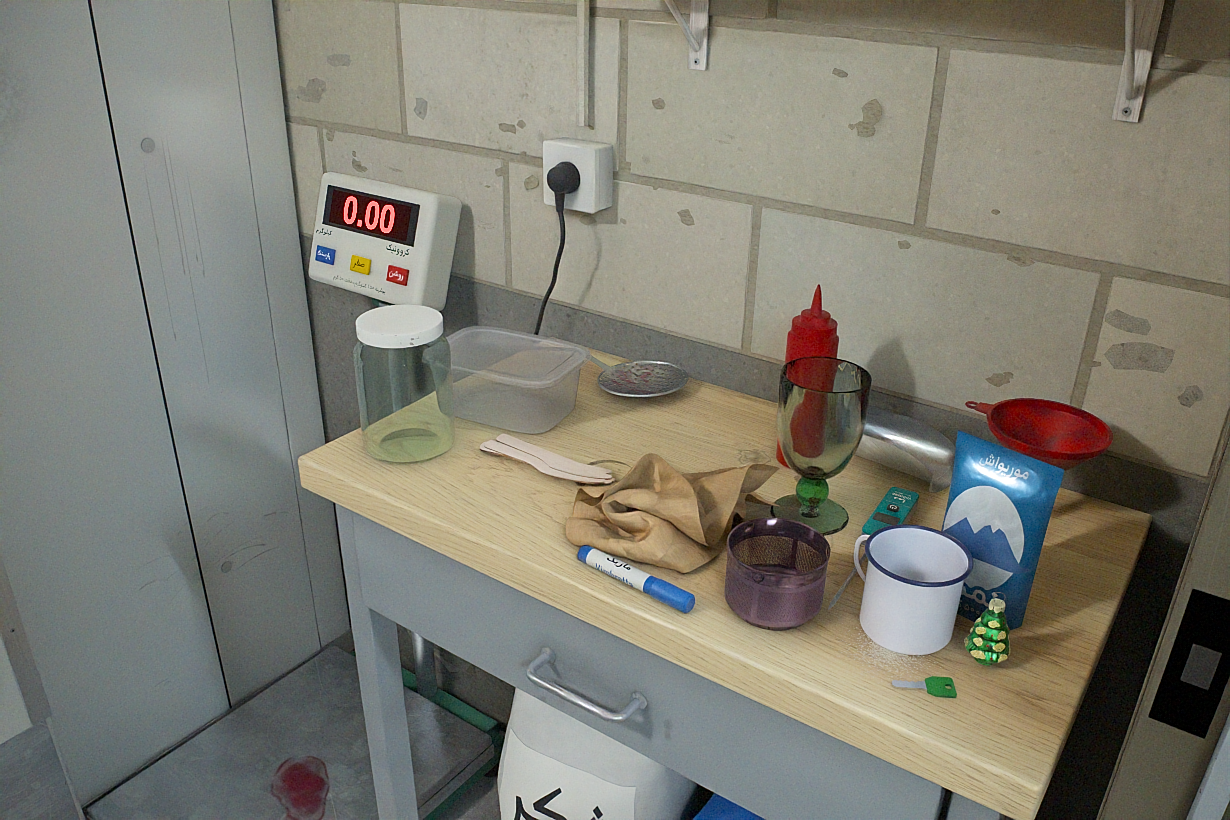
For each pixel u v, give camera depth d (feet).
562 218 4.190
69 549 4.911
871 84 3.446
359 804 5.214
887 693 2.570
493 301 4.909
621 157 4.177
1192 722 1.938
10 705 4.542
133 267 4.799
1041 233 3.290
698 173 3.981
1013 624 2.805
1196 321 3.102
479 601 3.360
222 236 5.167
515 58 4.297
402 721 4.252
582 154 4.092
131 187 4.677
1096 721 3.806
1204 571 1.822
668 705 2.990
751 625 2.816
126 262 4.761
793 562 2.976
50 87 4.237
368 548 3.646
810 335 3.392
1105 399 3.359
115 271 4.727
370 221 4.775
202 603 5.700
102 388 4.834
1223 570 1.801
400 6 4.573
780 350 4.055
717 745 2.928
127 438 5.022
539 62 4.231
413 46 4.615
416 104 4.734
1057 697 2.561
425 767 5.462
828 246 3.765
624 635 2.932
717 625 2.813
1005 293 3.436
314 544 6.321
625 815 4.118
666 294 4.285
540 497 3.421
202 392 5.325
